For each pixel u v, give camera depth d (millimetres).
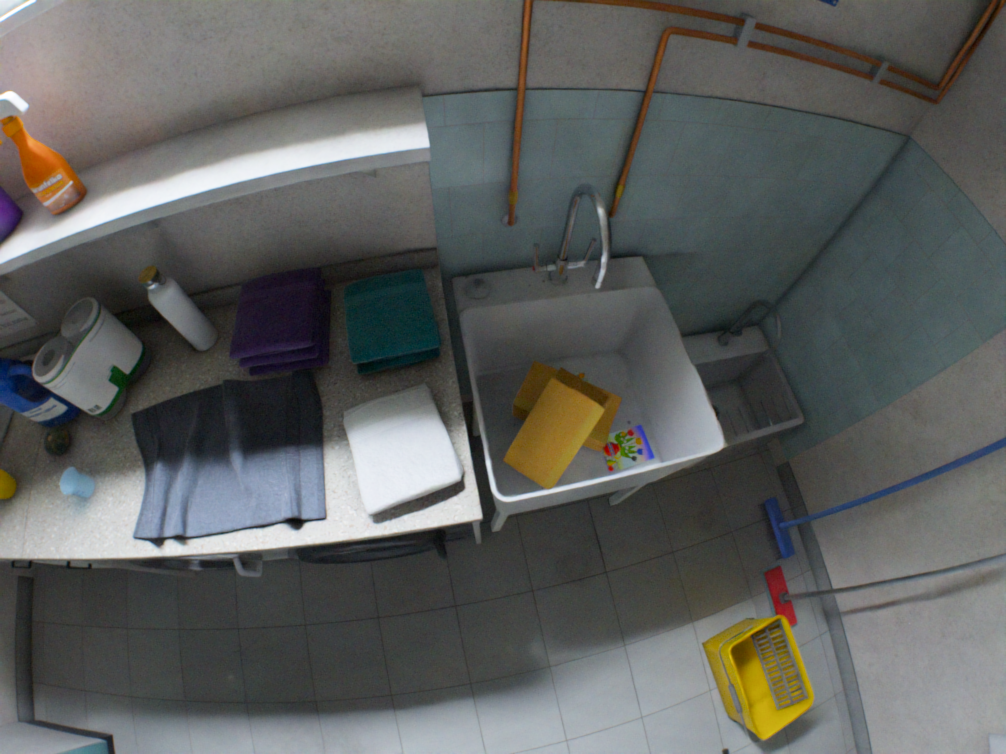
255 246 864
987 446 737
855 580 1282
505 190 892
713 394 1906
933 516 953
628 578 1534
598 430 1142
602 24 592
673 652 1391
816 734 1179
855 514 1299
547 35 601
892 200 979
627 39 621
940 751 738
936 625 889
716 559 1569
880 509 1178
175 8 402
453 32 570
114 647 1209
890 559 1120
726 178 957
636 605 1482
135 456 772
